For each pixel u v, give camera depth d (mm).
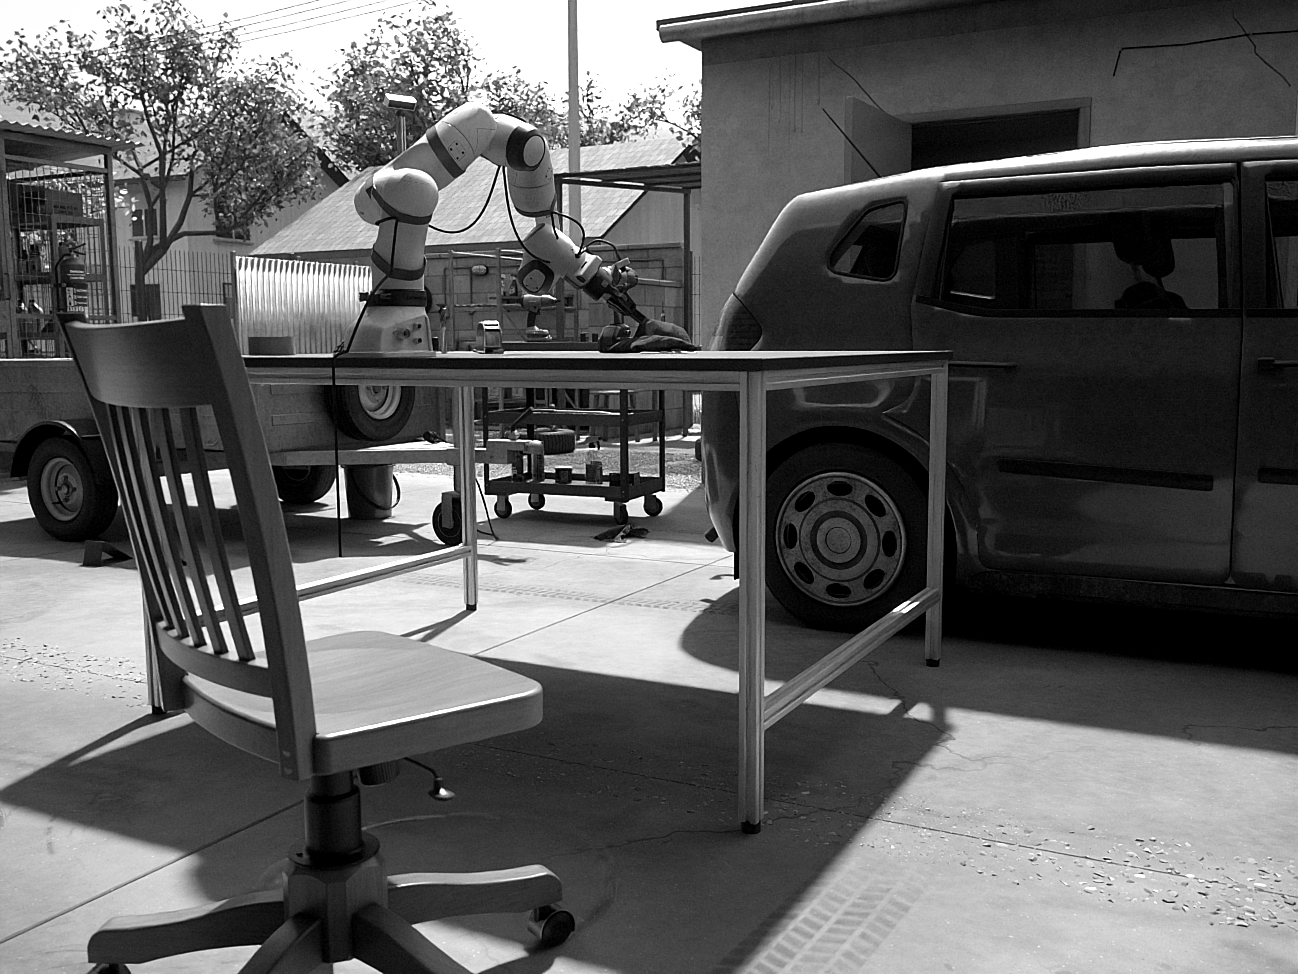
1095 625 3704
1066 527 3301
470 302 13256
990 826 2180
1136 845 2095
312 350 12403
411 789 2375
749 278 3782
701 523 5818
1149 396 3160
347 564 4791
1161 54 5984
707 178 7202
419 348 2551
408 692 1497
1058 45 6203
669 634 3620
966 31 6410
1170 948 1740
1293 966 1689
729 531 3782
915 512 3480
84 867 2029
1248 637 3546
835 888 1937
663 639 3559
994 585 3419
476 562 3956
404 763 2522
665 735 2693
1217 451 3093
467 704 1436
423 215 2482
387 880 1616
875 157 6126
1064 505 3293
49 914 1863
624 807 2278
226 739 1436
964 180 3520
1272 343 3036
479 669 1589
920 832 2155
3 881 1978
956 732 2702
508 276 13010
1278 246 5837
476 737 1437
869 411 3509
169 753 2592
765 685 3079
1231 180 3181
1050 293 9833
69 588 4350
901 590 3529
